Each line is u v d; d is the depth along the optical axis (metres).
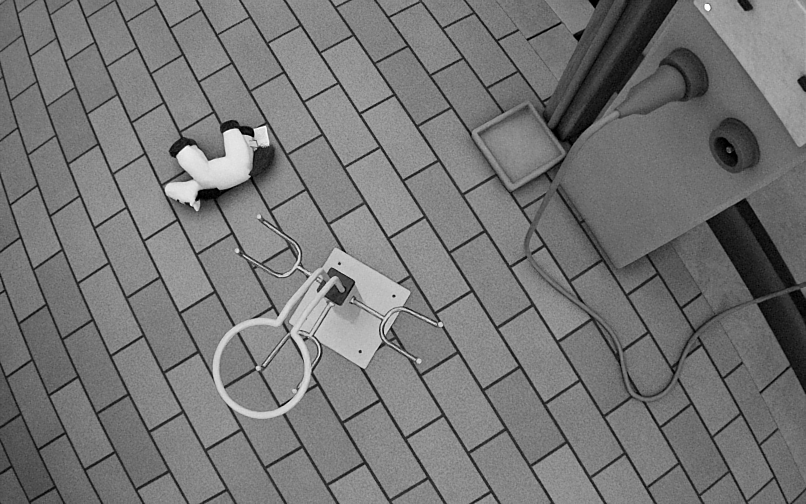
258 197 1.439
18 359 1.354
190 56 1.514
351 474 1.316
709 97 0.784
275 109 1.484
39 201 1.435
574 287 1.402
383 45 1.521
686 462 1.321
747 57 0.648
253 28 1.530
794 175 1.231
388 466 1.320
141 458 1.315
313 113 1.482
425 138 1.471
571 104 1.319
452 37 1.527
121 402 1.339
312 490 1.308
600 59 1.112
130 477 1.305
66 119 1.480
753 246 1.520
